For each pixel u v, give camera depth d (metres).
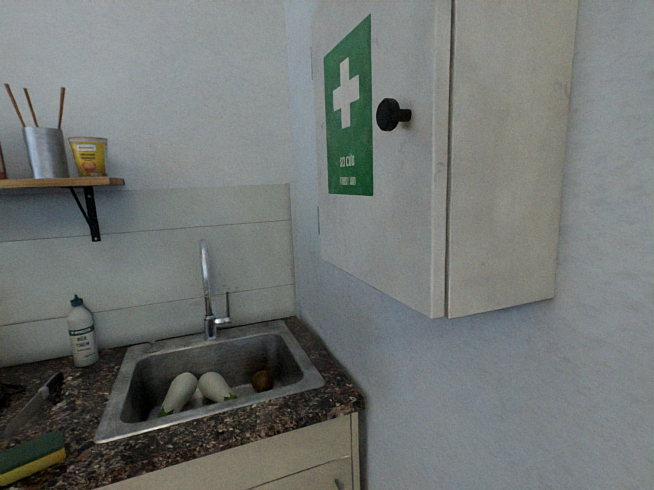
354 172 0.476
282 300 1.388
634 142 0.321
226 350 1.217
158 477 0.759
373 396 0.879
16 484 0.663
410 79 0.343
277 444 0.847
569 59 0.359
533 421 0.450
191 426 0.794
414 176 0.352
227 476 0.814
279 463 0.857
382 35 0.381
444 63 0.312
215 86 1.196
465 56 0.316
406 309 0.698
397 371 0.755
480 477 0.551
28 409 0.810
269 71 1.249
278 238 1.345
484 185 0.346
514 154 0.353
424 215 0.343
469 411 0.558
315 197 1.134
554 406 0.421
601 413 0.372
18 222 1.061
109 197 1.132
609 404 0.363
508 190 0.357
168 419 0.818
